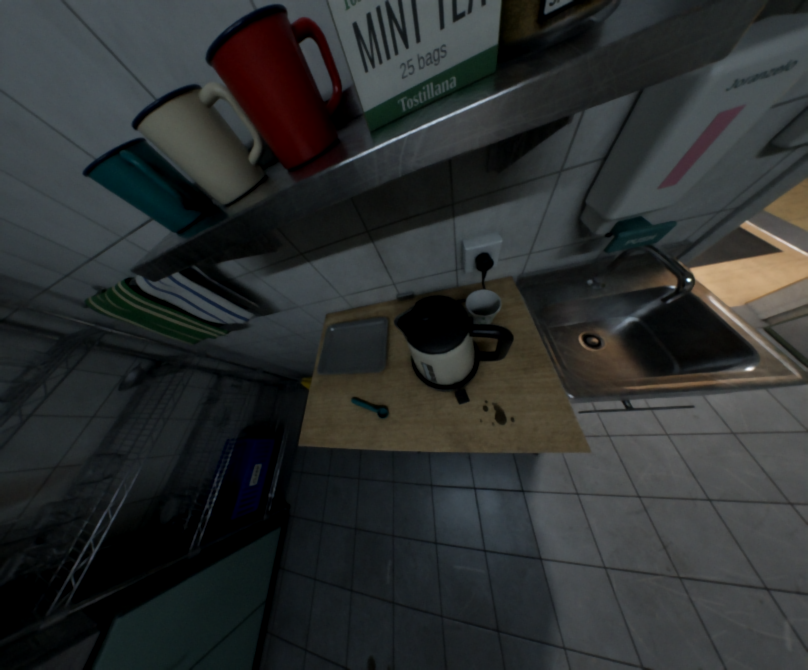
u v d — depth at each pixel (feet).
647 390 1.202
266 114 0.515
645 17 0.339
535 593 2.418
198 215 0.834
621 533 2.434
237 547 2.891
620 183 0.906
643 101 0.744
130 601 1.935
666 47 0.327
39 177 1.003
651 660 1.922
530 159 0.985
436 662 2.380
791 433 2.348
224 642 2.449
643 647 1.975
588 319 1.915
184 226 0.824
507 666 2.197
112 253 1.498
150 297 1.835
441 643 2.450
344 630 2.797
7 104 0.757
